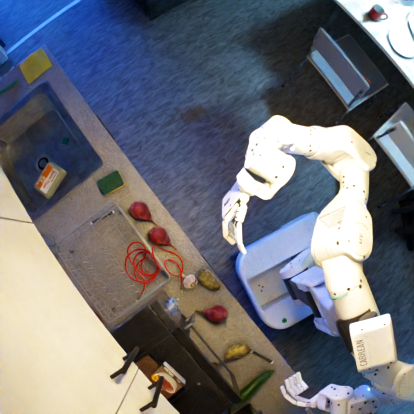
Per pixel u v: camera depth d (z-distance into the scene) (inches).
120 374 27.14
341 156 36.44
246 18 98.12
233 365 53.00
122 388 25.37
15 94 57.95
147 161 93.03
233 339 53.49
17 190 58.38
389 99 95.55
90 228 55.32
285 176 31.52
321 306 41.91
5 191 31.12
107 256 53.96
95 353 26.07
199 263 54.79
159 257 54.87
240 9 98.52
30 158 63.41
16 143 63.76
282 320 74.13
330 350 87.57
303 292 53.89
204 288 54.38
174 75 95.76
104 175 56.24
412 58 66.39
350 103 72.52
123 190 55.99
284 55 96.69
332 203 35.33
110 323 53.69
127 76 95.76
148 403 24.93
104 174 56.26
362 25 67.22
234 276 89.89
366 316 28.92
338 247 31.28
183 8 98.48
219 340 53.47
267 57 96.55
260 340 53.46
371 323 26.41
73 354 22.73
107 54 96.63
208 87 95.36
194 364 42.84
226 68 96.05
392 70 96.77
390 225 91.32
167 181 92.47
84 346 25.27
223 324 53.76
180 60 96.31
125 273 53.78
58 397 17.07
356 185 34.96
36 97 58.43
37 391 15.75
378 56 97.25
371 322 26.49
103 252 54.92
